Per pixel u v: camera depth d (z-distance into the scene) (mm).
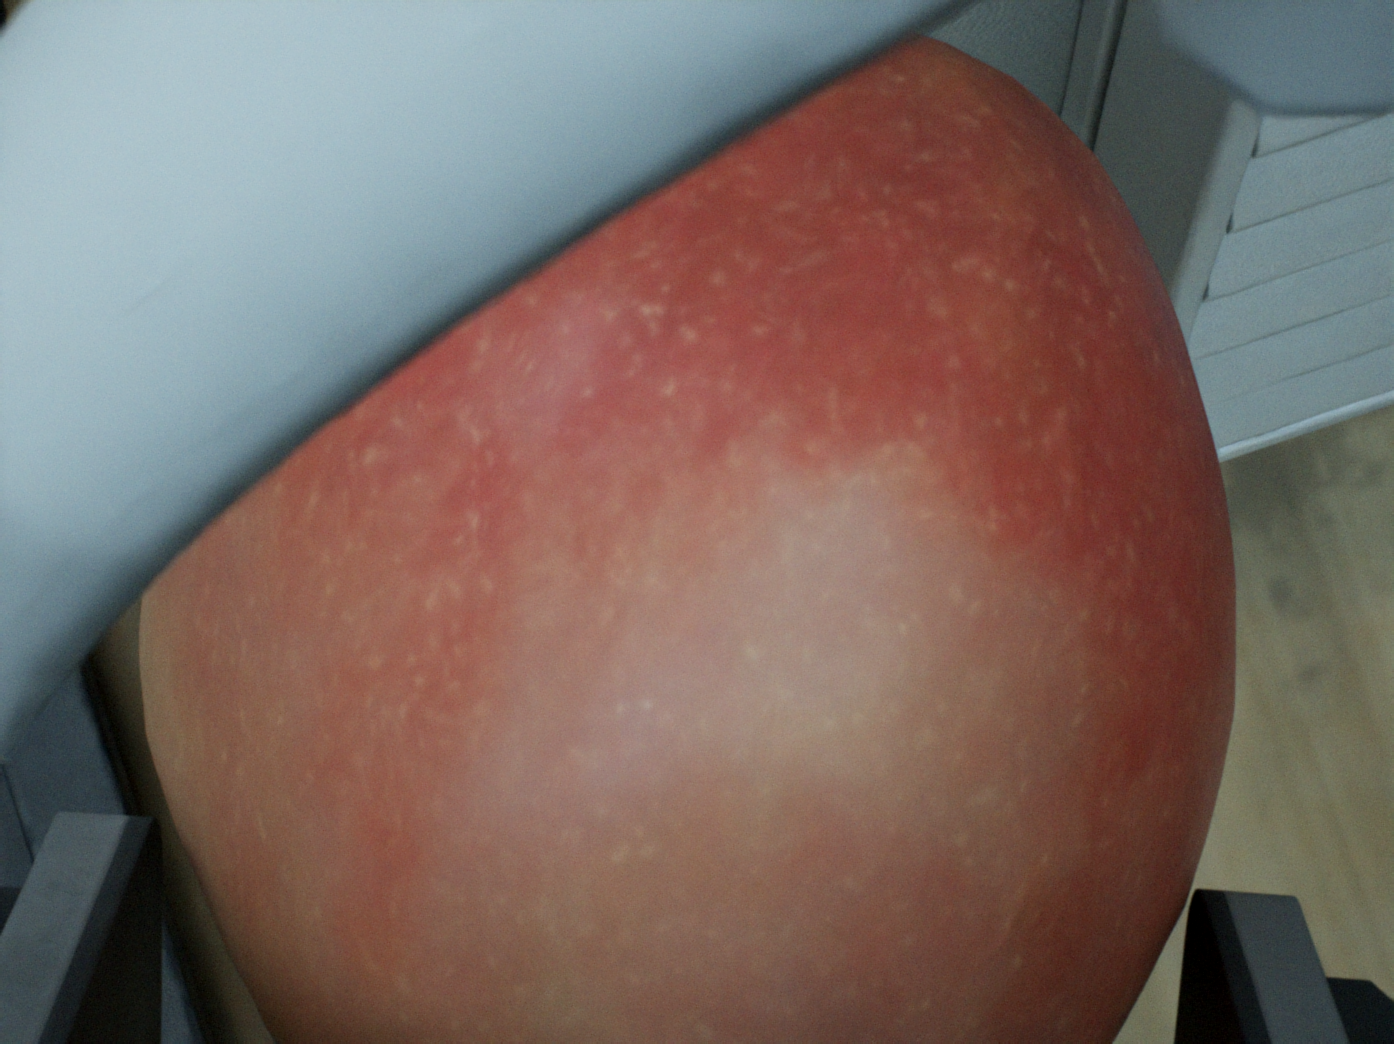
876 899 184
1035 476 187
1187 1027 216
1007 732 185
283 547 192
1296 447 460
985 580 184
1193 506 200
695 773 180
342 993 193
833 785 181
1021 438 187
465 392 187
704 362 183
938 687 183
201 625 201
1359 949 439
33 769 426
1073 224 197
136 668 455
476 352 188
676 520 181
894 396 184
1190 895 442
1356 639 452
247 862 198
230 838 200
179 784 207
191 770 204
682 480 181
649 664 180
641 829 181
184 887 446
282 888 195
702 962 183
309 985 196
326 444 192
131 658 456
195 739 203
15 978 192
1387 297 324
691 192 189
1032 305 191
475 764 183
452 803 184
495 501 184
